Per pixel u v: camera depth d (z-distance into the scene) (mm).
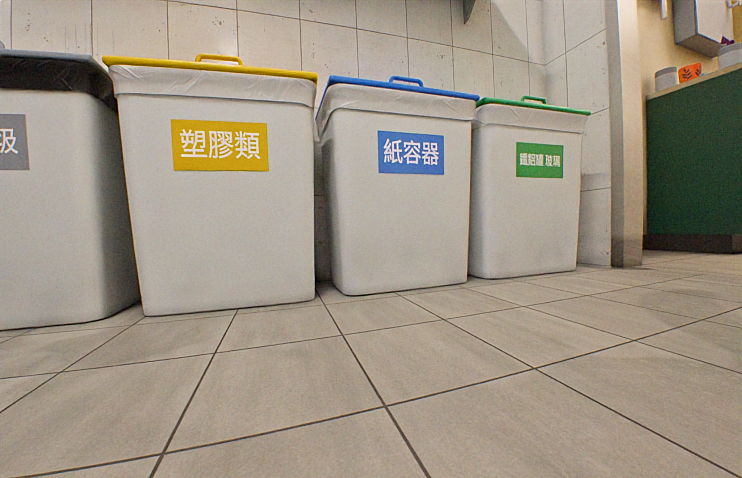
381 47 986
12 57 484
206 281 618
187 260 605
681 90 1278
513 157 843
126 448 224
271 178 640
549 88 1199
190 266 607
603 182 1015
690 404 244
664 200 1378
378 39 982
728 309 483
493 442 221
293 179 653
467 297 672
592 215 1061
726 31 1492
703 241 1241
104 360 389
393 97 707
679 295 592
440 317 536
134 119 557
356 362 369
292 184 654
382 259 736
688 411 235
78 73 523
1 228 502
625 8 924
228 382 328
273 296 661
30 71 496
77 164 536
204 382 329
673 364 316
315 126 930
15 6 681
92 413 269
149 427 250
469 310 571
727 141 1140
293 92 636
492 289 741
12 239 509
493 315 533
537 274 904
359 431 241
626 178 947
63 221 534
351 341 439
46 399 292
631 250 969
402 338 443
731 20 1511
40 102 508
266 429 247
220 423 256
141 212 574
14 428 243
